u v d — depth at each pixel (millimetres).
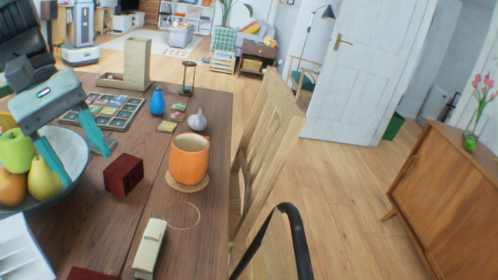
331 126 2445
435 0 1819
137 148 616
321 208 1661
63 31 3155
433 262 1070
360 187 1960
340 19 1879
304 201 1691
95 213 420
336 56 2055
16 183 339
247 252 568
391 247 1442
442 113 3479
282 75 3674
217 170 612
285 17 4008
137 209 456
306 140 2459
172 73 3339
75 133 474
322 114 2379
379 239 1491
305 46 3443
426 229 1206
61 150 475
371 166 2294
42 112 248
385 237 1514
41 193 362
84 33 2829
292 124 552
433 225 1162
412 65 2184
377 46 2026
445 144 1179
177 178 519
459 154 1070
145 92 910
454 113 1494
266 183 640
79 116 289
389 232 1561
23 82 185
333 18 2810
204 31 6488
